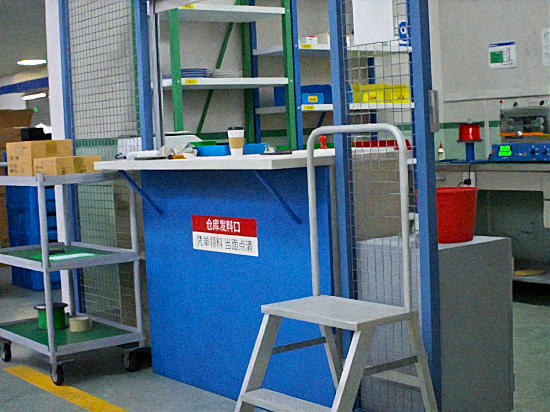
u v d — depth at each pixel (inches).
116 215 171.26
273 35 211.58
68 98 180.48
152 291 156.81
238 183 134.53
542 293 214.26
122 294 172.57
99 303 177.60
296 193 124.32
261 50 203.47
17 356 175.30
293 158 116.10
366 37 113.44
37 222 252.48
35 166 158.47
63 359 151.36
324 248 120.78
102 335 160.47
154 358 158.38
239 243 135.59
